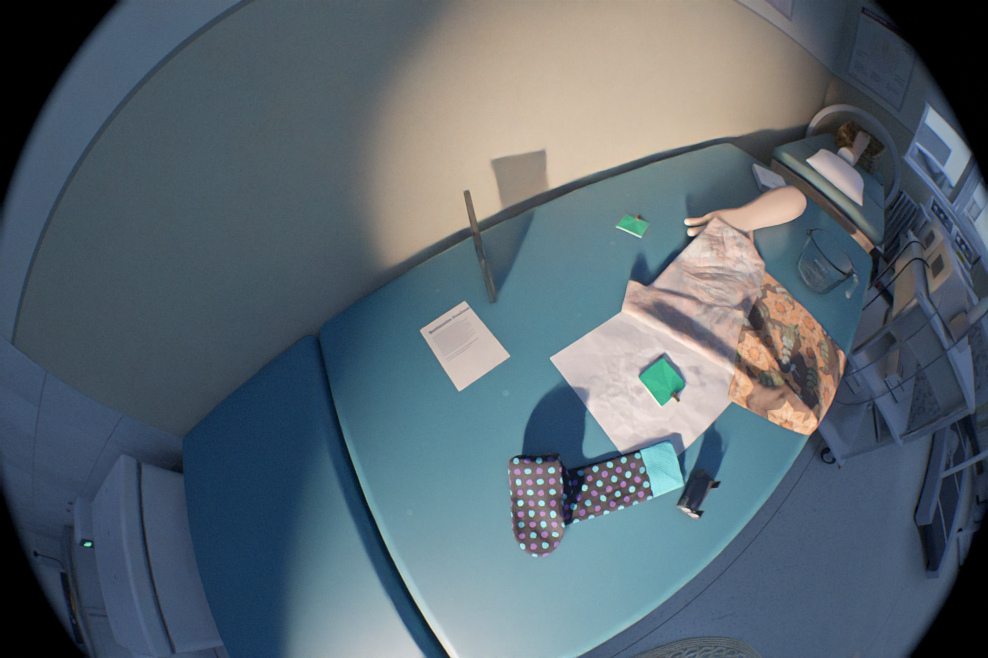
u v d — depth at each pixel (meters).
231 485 0.368
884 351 0.442
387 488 0.345
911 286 0.242
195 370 0.419
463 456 0.354
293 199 0.348
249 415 0.432
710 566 0.679
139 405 0.343
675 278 0.425
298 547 0.311
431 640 0.250
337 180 0.369
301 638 0.236
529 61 0.344
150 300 0.269
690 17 0.297
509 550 0.292
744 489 0.267
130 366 0.289
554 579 0.267
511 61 0.334
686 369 0.357
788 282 0.389
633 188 0.558
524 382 0.388
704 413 0.325
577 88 0.419
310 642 0.234
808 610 0.412
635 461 0.314
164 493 0.350
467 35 0.273
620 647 0.605
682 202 0.520
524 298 0.453
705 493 0.277
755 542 0.666
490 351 0.417
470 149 0.446
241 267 0.366
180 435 0.481
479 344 0.425
